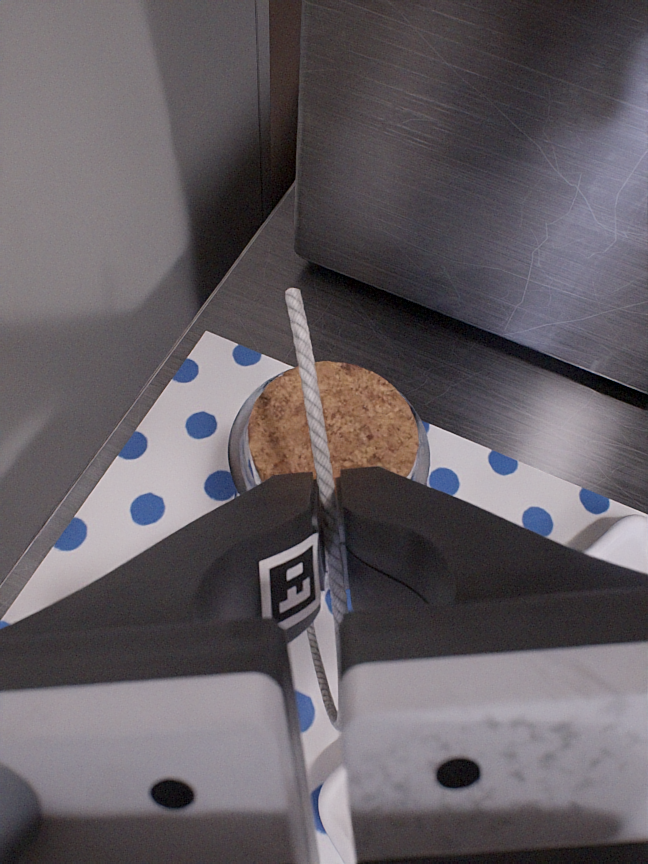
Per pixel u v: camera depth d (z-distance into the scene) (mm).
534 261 207
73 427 361
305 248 251
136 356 402
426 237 218
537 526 218
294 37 512
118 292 347
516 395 250
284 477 103
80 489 209
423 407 242
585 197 179
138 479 210
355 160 202
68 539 197
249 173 455
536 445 239
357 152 198
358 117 187
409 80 170
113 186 301
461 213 202
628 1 134
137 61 279
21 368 291
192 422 224
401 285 246
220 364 238
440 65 163
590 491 228
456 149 183
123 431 222
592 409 251
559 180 177
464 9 149
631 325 214
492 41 152
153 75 294
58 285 291
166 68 302
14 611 184
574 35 144
